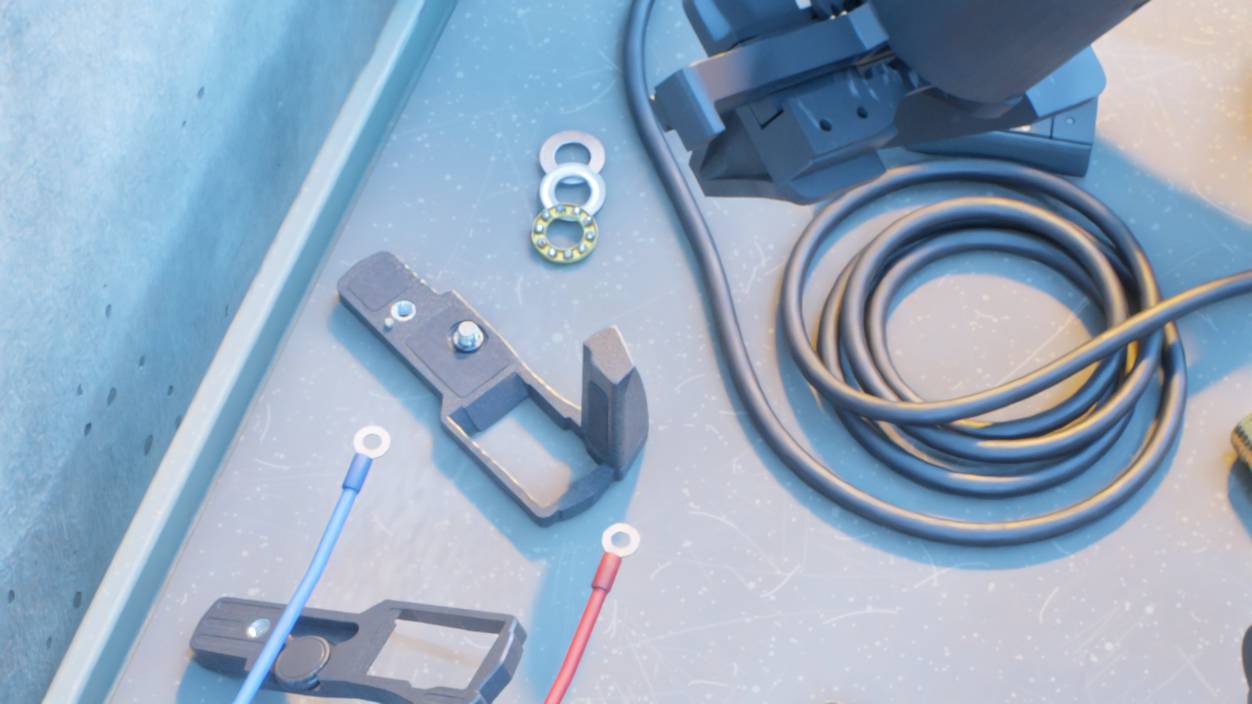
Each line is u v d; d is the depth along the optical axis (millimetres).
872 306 959
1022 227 974
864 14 718
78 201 929
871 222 981
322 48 1106
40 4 851
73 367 973
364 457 859
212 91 1010
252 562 934
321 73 1115
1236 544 927
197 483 935
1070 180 986
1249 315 962
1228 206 980
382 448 862
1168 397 943
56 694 892
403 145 999
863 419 941
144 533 914
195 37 978
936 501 936
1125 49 1008
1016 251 970
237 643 903
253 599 929
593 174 986
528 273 976
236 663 903
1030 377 930
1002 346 959
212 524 940
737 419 951
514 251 980
